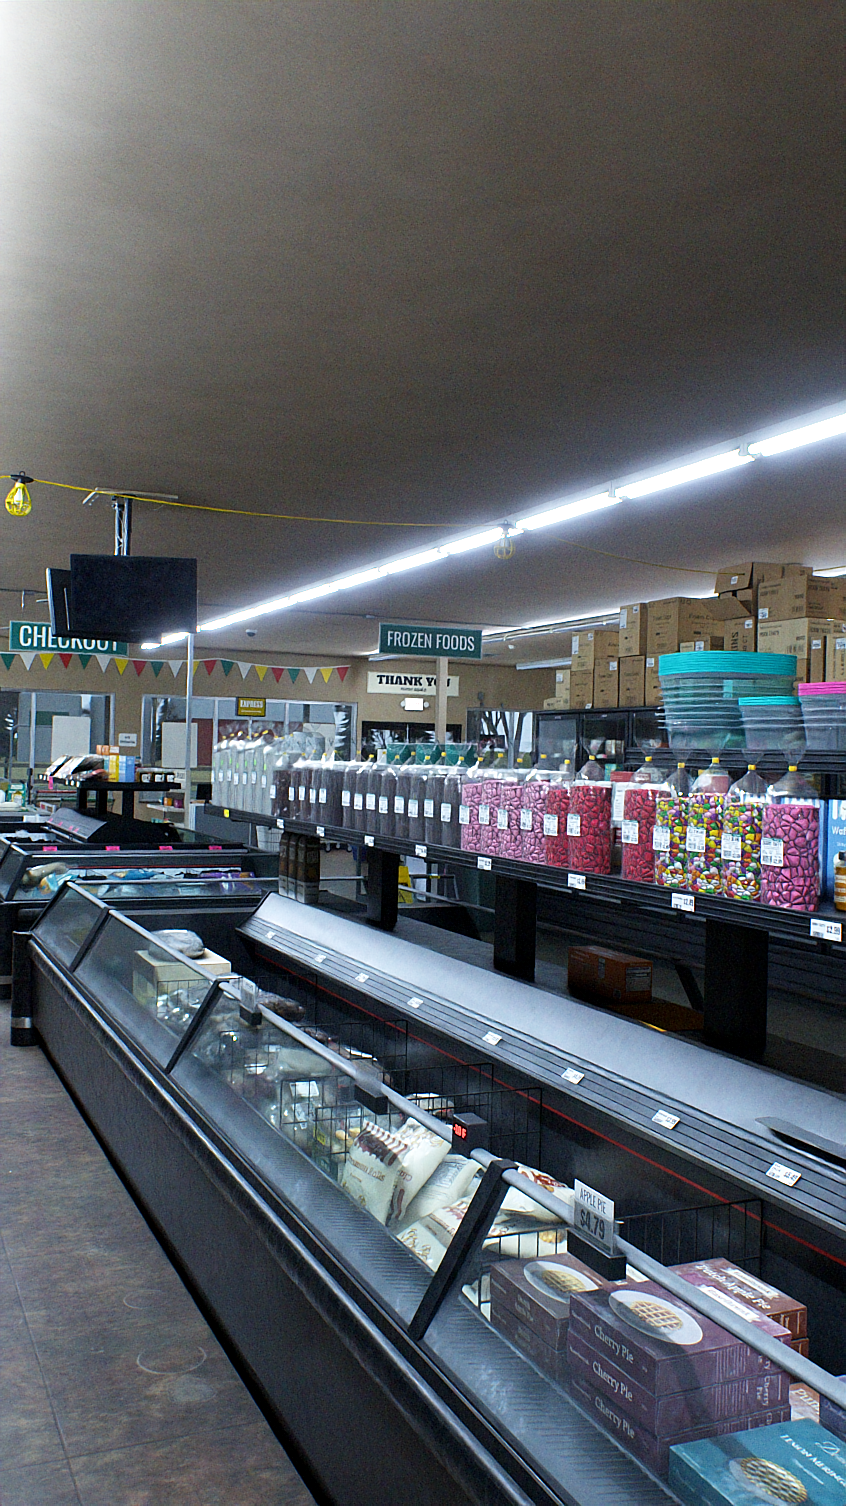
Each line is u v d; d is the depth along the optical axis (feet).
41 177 11.980
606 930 35.205
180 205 12.520
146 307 15.443
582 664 36.704
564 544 31.779
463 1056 12.839
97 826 32.240
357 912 17.403
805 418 19.356
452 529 30.069
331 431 21.181
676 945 32.212
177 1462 9.544
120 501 27.322
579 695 36.771
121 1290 12.542
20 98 10.526
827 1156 8.053
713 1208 8.449
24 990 22.587
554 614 47.300
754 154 11.174
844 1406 4.821
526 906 13.104
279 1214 9.422
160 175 11.876
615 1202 10.270
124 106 10.614
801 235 12.860
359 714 71.037
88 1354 11.204
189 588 26.030
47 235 13.339
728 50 9.553
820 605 28.236
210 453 22.972
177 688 66.971
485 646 61.794
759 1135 8.607
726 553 32.526
